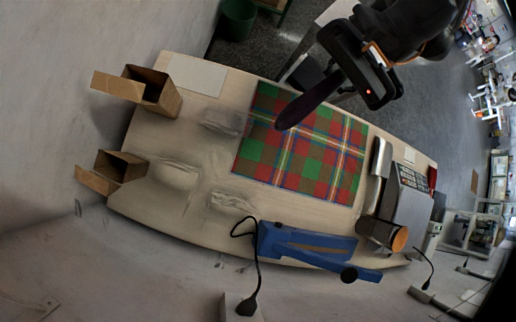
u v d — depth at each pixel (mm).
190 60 589
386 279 401
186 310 250
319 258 355
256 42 1517
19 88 194
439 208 682
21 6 134
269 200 533
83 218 420
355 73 236
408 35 155
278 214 527
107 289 226
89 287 208
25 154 237
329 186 534
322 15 635
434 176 503
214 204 532
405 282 338
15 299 63
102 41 369
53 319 100
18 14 136
